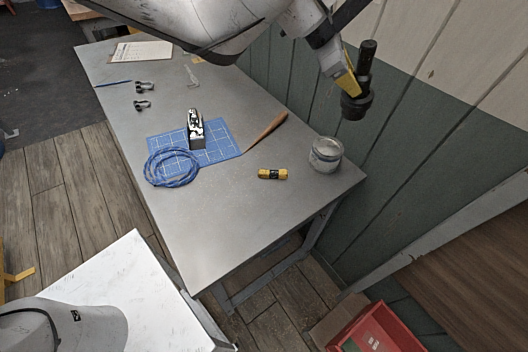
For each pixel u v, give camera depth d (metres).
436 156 0.584
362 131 0.740
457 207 0.598
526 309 0.555
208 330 1.063
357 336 1.020
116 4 0.211
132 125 0.901
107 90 1.036
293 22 0.345
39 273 1.405
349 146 0.816
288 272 1.437
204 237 0.637
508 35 0.403
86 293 0.556
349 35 0.632
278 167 0.789
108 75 1.108
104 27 1.861
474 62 0.451
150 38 1.351
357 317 1.002
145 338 0.506
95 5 0.207
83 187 1.779
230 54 0.325
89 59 1.193
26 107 2.331
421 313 0.891
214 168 0.781
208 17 0.280
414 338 0.886
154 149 0.824
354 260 1.116
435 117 0.547
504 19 0.399
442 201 0.623
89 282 0.571
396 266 0.794
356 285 1.079
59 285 0.566
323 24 0.358
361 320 0.916
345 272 1.242
